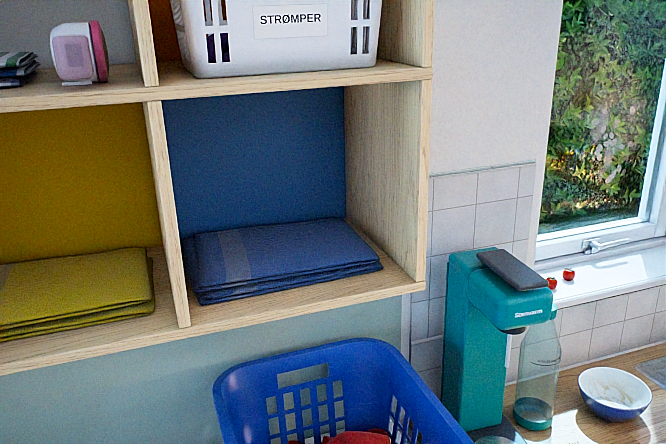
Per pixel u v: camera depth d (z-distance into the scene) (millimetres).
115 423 1079
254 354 1131
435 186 1132
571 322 1391
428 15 703
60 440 1053
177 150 939
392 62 789
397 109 809
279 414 1125
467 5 1038
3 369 670
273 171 1006
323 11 686
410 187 805
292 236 938
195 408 1127
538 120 1173
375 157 909
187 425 1133
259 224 1030
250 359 1132
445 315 1197
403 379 1066
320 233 949
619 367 1438
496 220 1211
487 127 1138
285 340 1144
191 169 957
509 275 986
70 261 869
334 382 1221
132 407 1080
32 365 680
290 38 686
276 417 1200
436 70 1060
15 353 689
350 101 977
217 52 664
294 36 686
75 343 706
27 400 1006
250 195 1006
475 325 1118
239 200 1003
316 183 1041
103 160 905
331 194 1058
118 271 833
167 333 725
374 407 1165
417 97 747
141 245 971
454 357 1176
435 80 1066
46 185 889
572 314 1383
